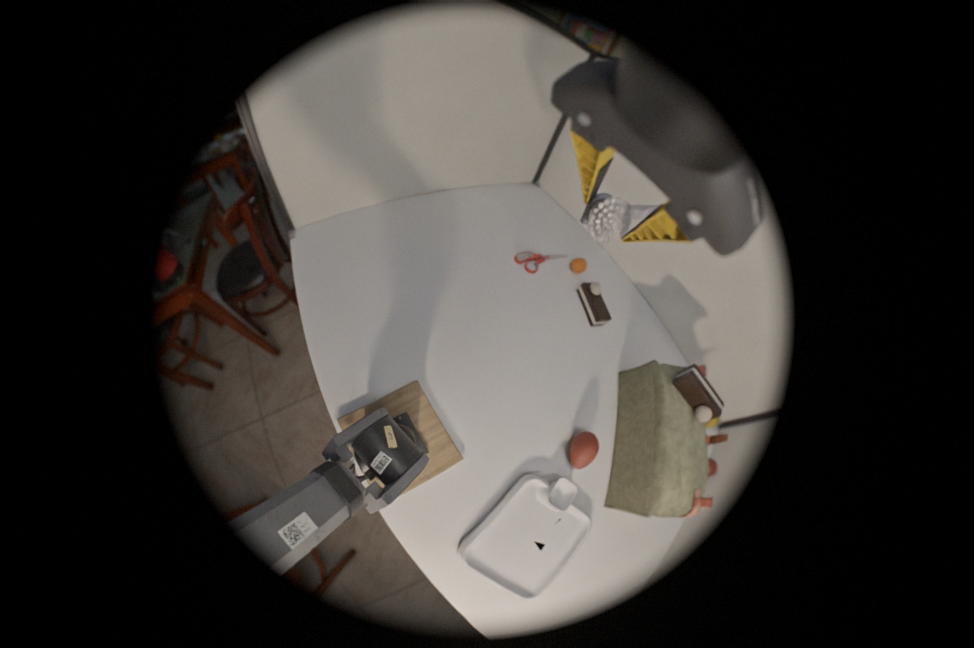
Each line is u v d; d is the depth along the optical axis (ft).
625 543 0.924
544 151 2.405
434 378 1.299
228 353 3.062
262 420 2.787
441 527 0.889
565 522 0.970
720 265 1.325
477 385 1.336
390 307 1.454
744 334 1.251
